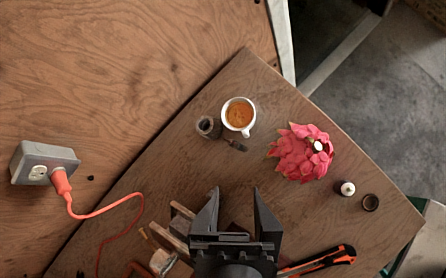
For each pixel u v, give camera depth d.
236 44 0.504
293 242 0.421
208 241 0.220
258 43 0.560
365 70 1.278
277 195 0.444
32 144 0.298
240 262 0.211
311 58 1.384
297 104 0.458
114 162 0.511
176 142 0.522
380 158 1.189
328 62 1.348
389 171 1.163
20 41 0.194
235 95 0.498
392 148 1.175
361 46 1.302
